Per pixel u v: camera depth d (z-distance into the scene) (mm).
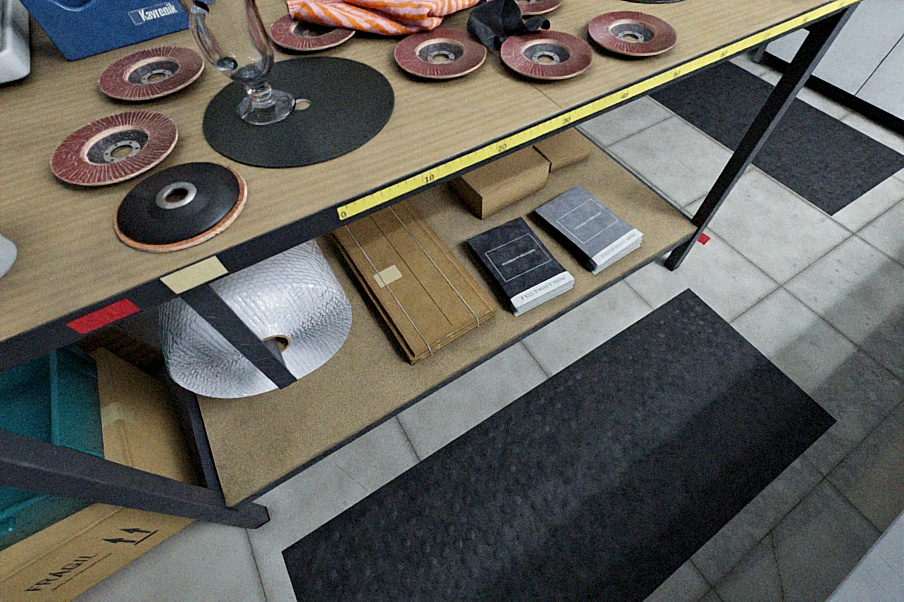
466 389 1246
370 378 1026
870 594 779
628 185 1404
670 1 665
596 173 1438
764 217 1631
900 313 1388
